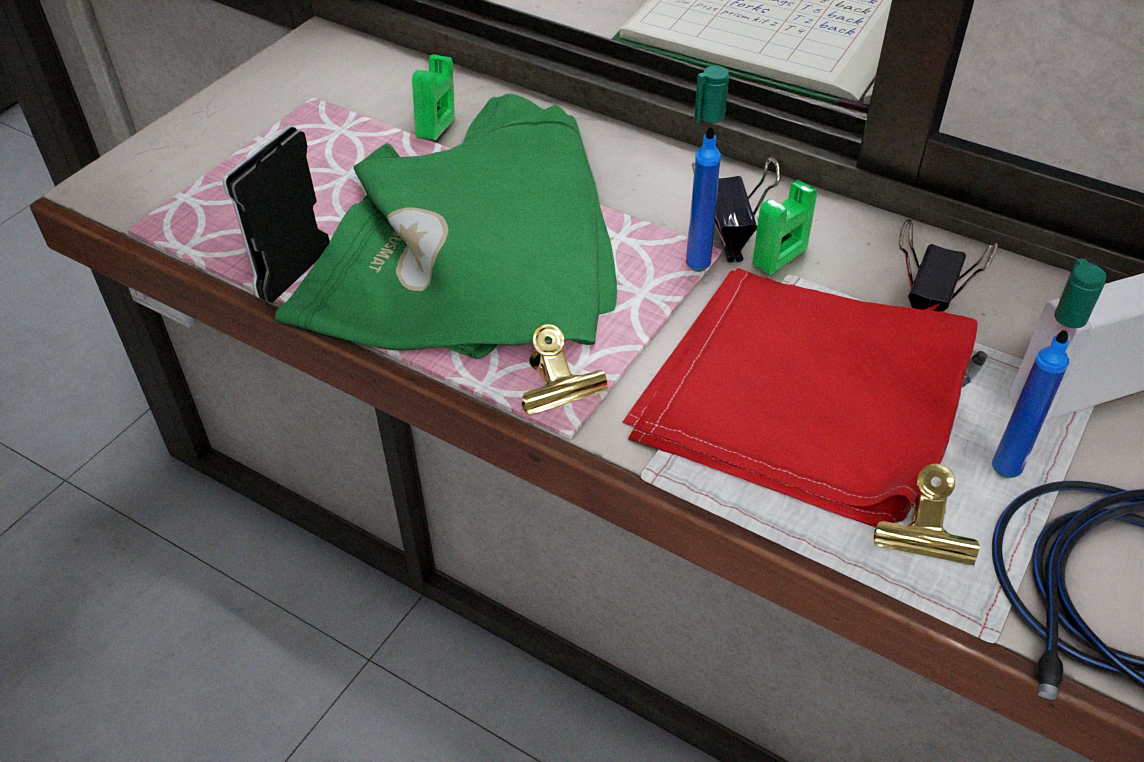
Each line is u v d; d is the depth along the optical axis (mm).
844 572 577
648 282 725
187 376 1639
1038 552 579
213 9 1073
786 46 900
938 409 641
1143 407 653
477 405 658
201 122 858
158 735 1482
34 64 1260
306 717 1496
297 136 678
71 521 1718
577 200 754
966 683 564
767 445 629
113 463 1794
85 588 1636
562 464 635
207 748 1469
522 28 925
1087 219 714
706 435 634
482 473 1360
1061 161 704
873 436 633
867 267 739
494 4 928
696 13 937
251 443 1670
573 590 1425
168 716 1499
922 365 668
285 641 1573
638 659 1449
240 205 661
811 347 681
